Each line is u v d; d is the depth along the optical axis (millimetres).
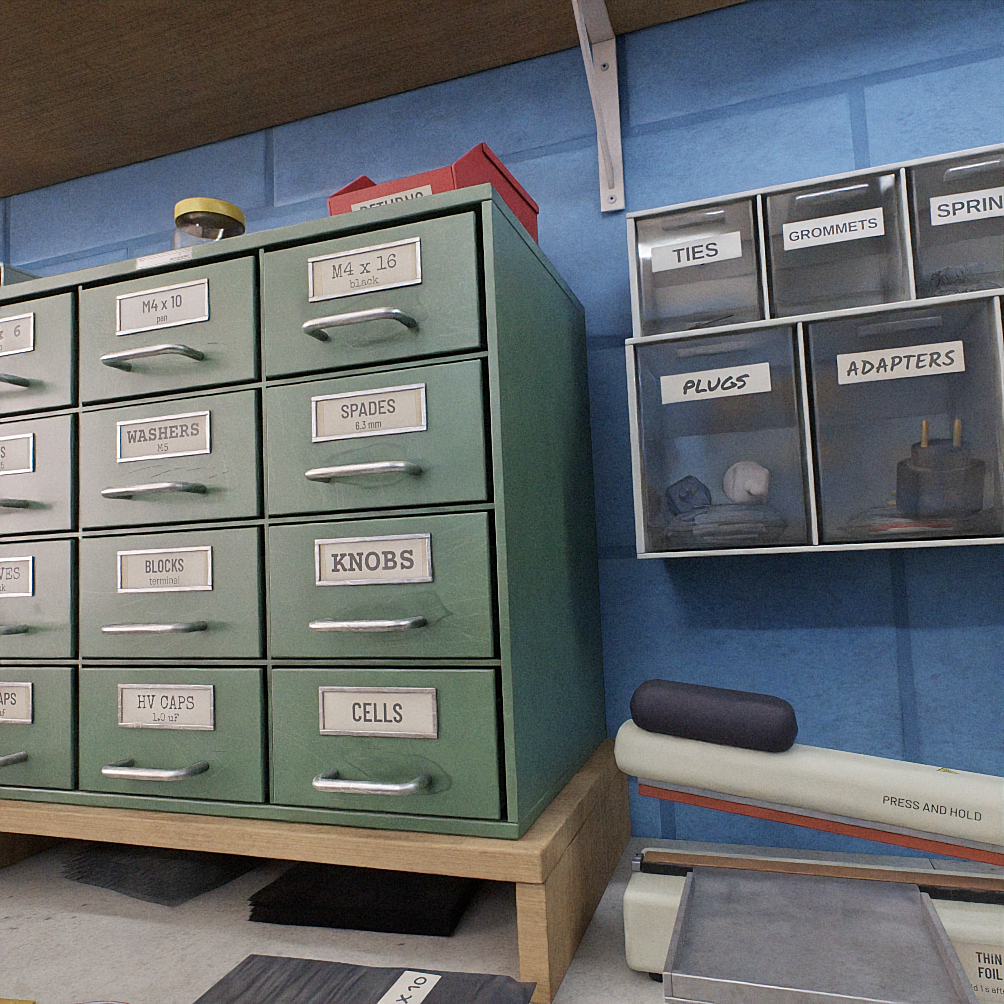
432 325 476
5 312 598
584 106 732
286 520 507
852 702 626
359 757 475
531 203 651
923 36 639
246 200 856
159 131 844
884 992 323
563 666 558
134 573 540
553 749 519
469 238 472
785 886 429
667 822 670
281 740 494
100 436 559
